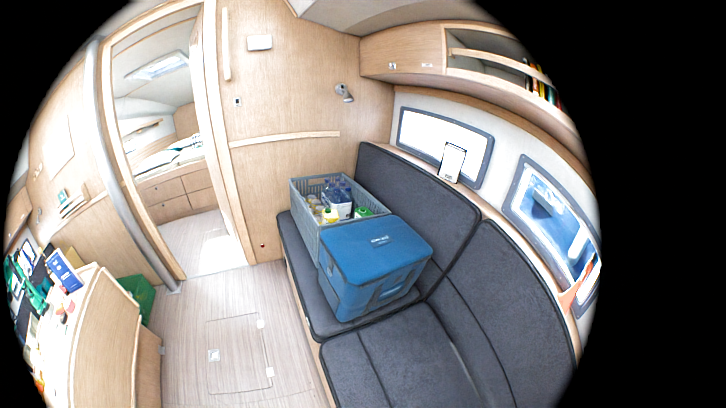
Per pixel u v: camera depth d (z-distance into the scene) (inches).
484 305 15.63
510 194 14.21
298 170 41.15
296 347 38.78
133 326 25.81
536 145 6.50
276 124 32.50
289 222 42.64
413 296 27.30
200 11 9.25
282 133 34.19
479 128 16.15
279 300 48.15
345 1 8.43
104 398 9.30
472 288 17.90
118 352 18.42
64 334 8.24
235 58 20.28
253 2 10.71
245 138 32.73
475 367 15.22
